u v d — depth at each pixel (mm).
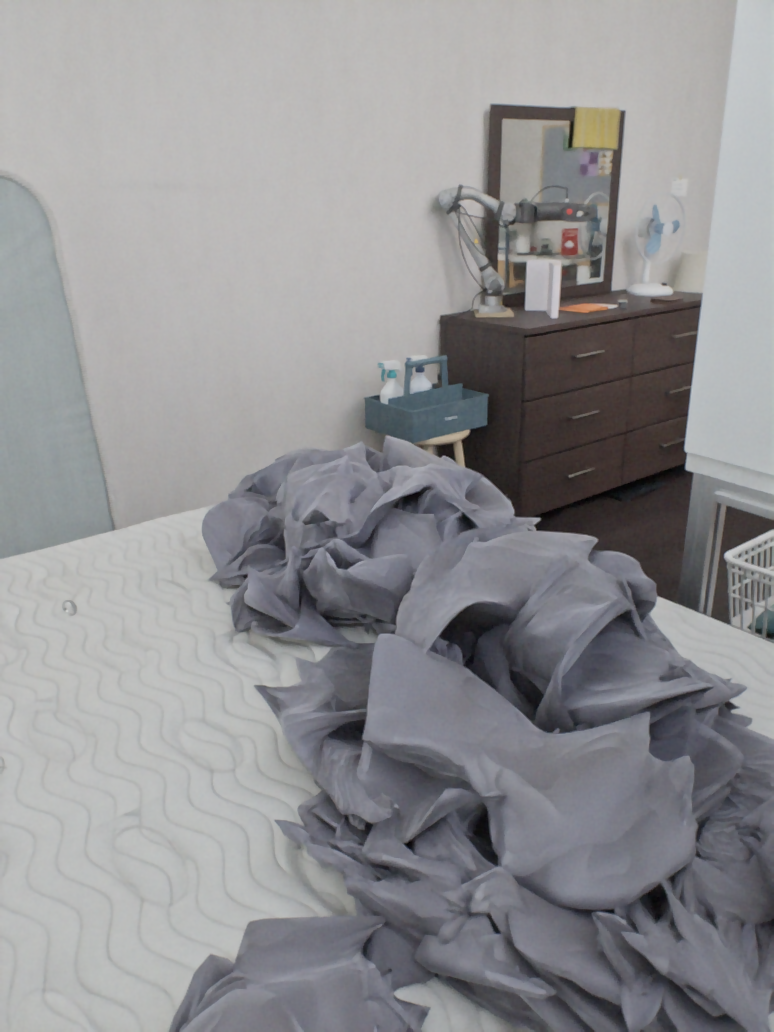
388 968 637
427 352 3327
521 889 644
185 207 2564
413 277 3179
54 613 1200
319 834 736
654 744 829
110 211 2432
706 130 4017
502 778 698
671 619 1166
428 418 2944
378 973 589
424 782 766
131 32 2332
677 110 3846
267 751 904
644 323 3355
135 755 903
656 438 3637
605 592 901
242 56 2542
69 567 1352
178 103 2465
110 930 690
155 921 700
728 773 763
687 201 4080
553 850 653
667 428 3667
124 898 723
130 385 2615
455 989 636
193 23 2427
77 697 1006
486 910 623
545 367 3064
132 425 2656
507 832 672
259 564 1241
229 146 2596
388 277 3107
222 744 925
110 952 670
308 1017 539
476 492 1335
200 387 2764
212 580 1263
